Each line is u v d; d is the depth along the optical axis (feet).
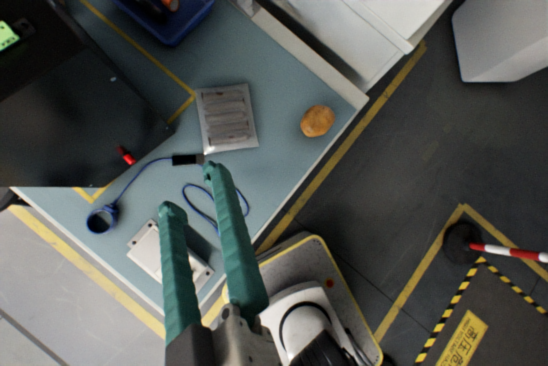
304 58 2.083
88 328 3.842
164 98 1.888
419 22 1.600
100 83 0.894
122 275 1.693
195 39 1.980
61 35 0.721
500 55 4.410
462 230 4.661
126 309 3.939
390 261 4.556
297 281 3.409
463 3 5.077
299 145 1.967
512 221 4.964
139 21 1.825
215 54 1.983
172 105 1.888
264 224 1.862
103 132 1.169
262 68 2.015
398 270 4.552
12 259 3.842
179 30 1.856
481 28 4.728
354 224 4.567
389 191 4.735
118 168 1.649
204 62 1.963
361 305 4.388
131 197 1.766
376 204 4.669
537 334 4.693
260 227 1.846
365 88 2.423
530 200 5.076
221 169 1.299
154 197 1.785
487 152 5.105
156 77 1.902
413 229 4.691
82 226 1.704
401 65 5.133
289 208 4.462
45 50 0.712
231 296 0.713
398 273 4.544
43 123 0.859
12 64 0.694
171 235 1.171
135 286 1.694
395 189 4.755
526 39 3.995
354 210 4.602
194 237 1.781
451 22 5.428
